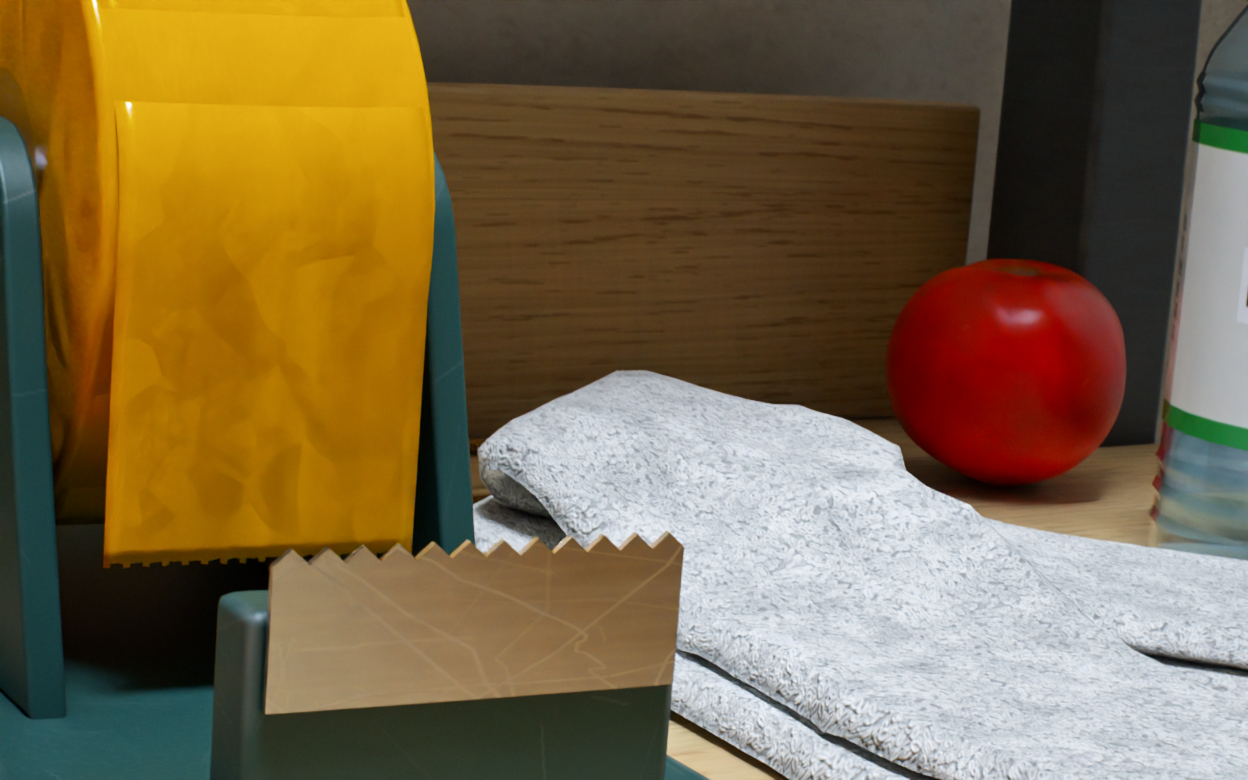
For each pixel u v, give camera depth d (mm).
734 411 577
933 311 681
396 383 405
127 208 381
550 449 538
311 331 397
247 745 329
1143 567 552
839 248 768
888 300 782
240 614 329
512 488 548
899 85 818
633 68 760
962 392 675
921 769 427
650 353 737
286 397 397
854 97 808
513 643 342
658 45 764
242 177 389
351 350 401
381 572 331
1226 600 529
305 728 331
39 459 386
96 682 402
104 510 411
